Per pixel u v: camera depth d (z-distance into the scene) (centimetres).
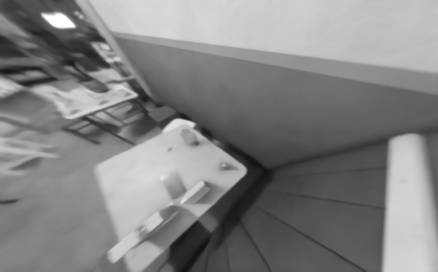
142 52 91.8
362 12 20.8
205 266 52.1
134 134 155.4
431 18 17.7
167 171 51.5
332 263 20.2
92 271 71.9
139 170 52.1
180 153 58.1
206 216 90.5
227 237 58.7
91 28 296.5
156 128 163.0
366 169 30.4
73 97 86.3
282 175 69.9
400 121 28.1
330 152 48.2
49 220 90.5
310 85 34.6
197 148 60.1
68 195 103.1
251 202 72.6
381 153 30.5
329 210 28.7
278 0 26.1
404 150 25.9
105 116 185.1
